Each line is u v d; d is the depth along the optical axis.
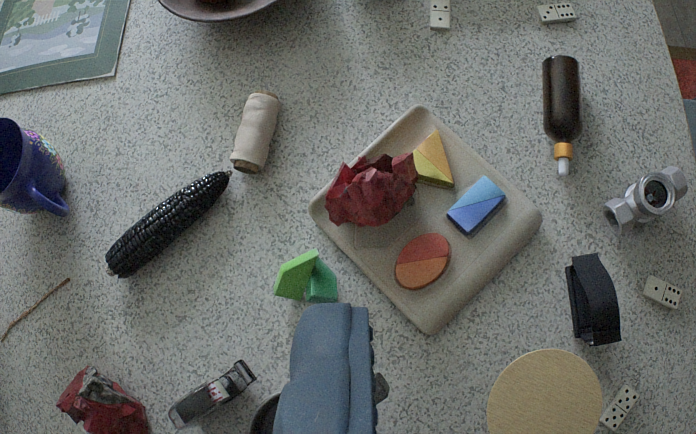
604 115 0.591
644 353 0.525
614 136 0.585
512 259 0.565
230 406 0.555
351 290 0.573
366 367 0.085
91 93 0.662
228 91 0.641
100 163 0.636
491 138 0.597
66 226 0.622
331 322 0.098
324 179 0.604
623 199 0.532
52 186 0.581
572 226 0.566
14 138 0.590
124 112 0.649
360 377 0.082
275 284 0.562
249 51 0.651
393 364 0.551
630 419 0.509
